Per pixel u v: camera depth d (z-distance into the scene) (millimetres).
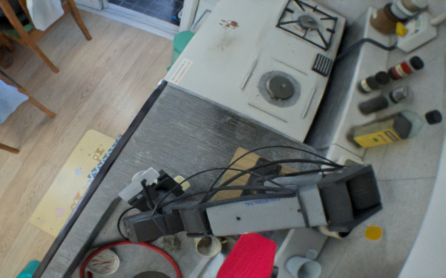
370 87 635
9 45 1648
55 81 1676
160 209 500
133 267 846
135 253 857
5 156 1568
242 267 371
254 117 788
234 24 859
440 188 142
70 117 1626
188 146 745
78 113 1633
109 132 1610
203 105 771
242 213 372
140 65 1707
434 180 373
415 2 545
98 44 1738
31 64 1702
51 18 1191
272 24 865
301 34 860
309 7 892
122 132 1612
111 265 838
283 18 874
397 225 409
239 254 409
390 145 553
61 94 1658
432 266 114
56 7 1120
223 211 387
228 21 862
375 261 407
